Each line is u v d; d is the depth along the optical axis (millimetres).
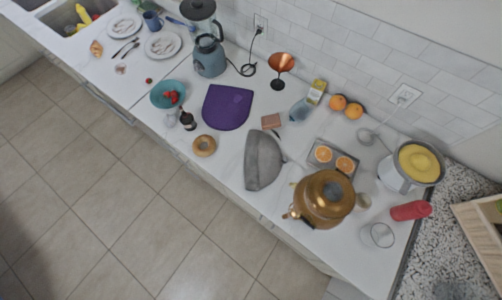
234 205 1775
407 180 805
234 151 1024
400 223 878
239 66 1254
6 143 2047
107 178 1888
